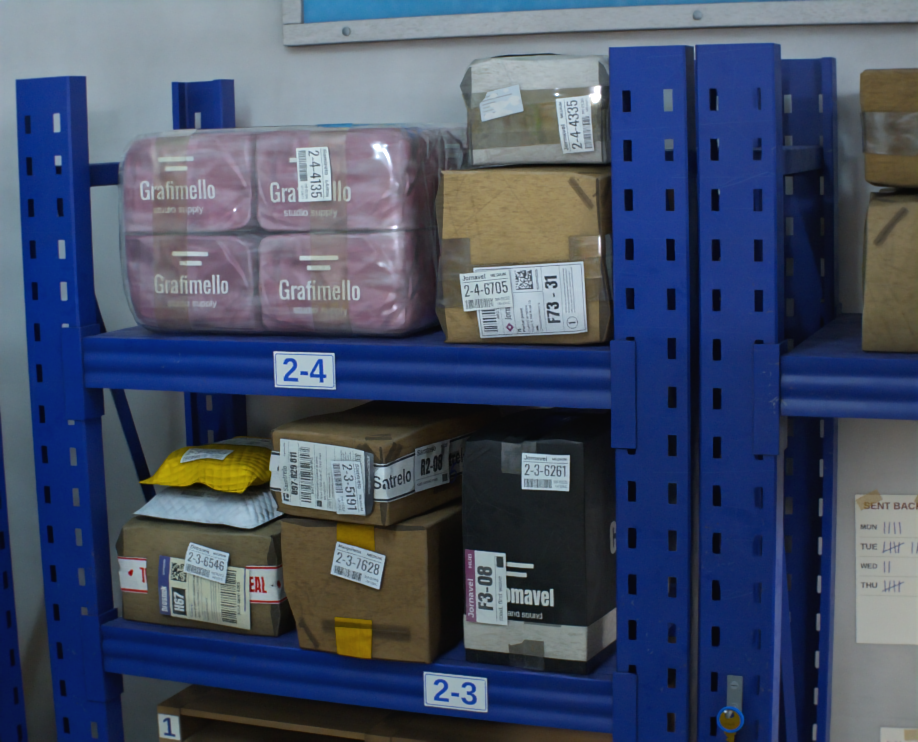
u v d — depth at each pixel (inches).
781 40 80.87
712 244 66.40
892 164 64.44
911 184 64.29
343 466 71.19
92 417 77.63
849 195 80.62
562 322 68.42
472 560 71.02
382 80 89.23
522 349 68.50
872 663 83.13
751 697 66.55
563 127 68.32
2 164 99.44
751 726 81.52
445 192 69.99
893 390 62.89
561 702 69.87
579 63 68.21
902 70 63.80
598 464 69.77
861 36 79.33
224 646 75.91
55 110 75.56
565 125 68.28
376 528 71.64
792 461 83.45
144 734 100.98
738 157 63.95
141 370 75.67
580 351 67.54
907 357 63.04
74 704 79.68
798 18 79.55
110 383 76.38
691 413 66.31
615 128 65.67
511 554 70.25
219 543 76.46
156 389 75.46
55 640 79.57
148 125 95.13
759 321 64.49
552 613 69.86
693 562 67.45
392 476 70.88
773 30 80.95
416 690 72.42
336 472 71.38
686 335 65.68
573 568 69.25
